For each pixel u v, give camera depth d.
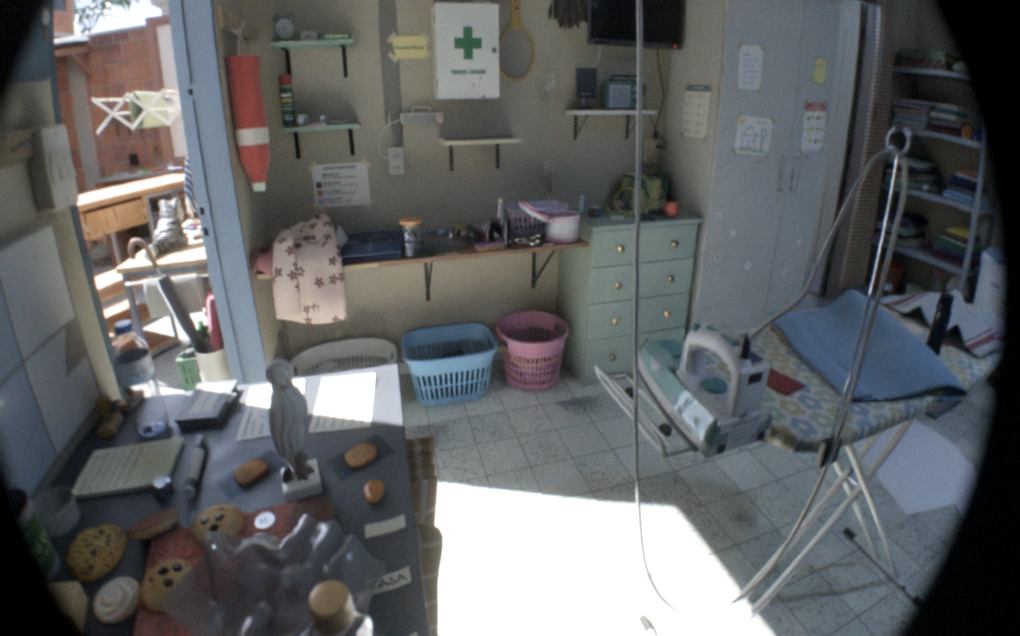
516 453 2.008
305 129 1.983
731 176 2.252
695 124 2.303
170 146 3.361
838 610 1.240
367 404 0.782
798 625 1.223
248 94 1.643
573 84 2.366
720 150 2.191
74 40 3.946
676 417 0.707
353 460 0.646
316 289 1.836
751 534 1.555
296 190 2.191
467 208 2.428
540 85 2.328
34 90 0.590
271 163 2.126
